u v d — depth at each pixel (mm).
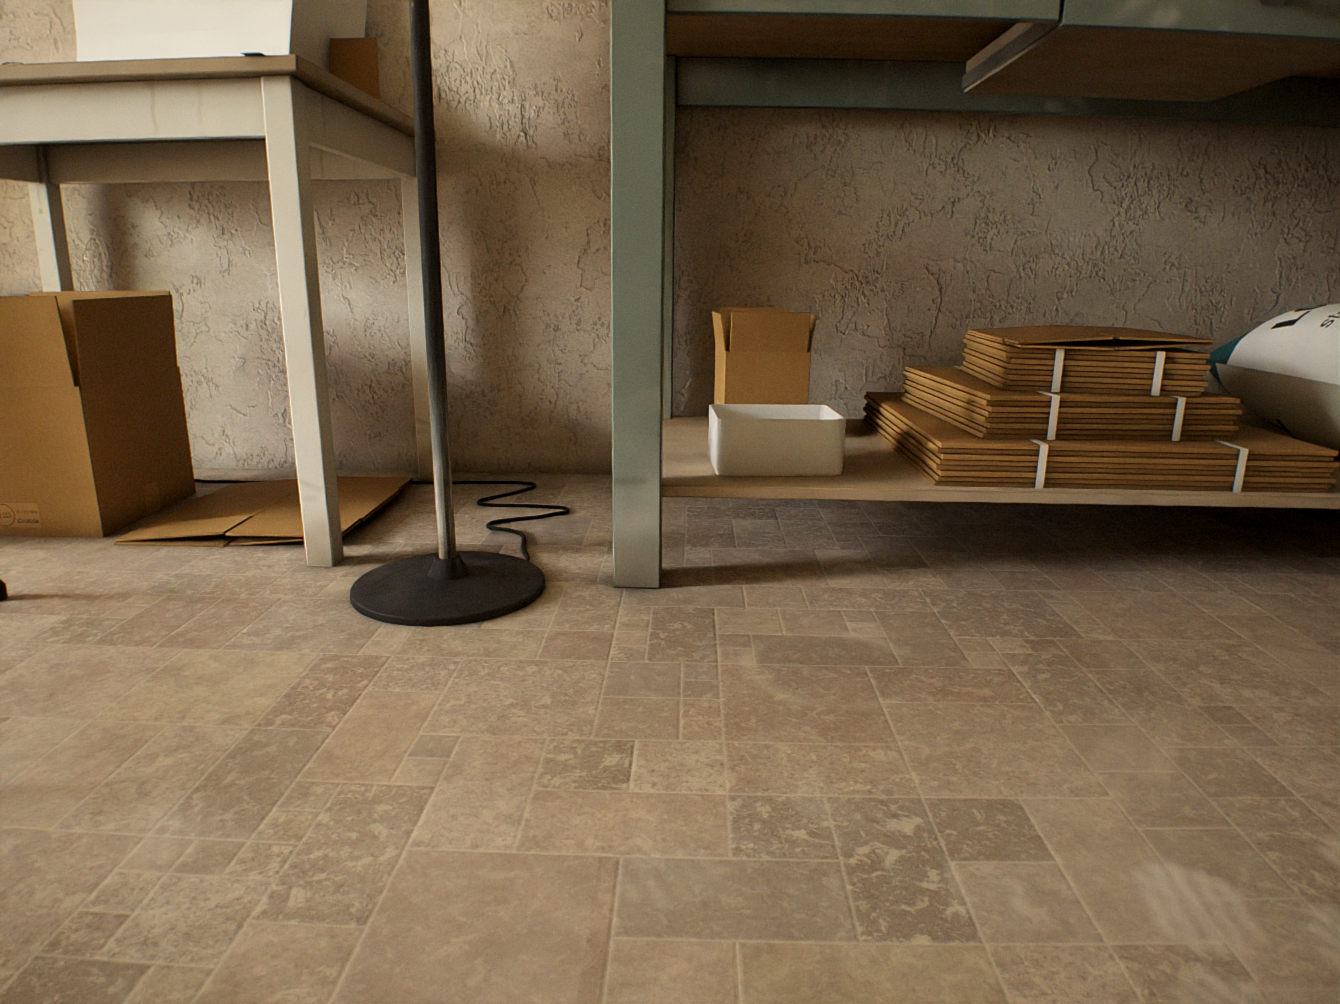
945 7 1045
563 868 654
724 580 1281
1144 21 1042
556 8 1692
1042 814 724
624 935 587
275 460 1957
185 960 552
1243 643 1070
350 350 1886
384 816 712
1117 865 658
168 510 1612
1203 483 1239
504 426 1923
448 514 1195
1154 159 1738
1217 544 1480
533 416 1916
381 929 587
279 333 1879
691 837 693
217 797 731
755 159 1761
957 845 684
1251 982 541
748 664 1007
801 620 1136
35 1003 510
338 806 724
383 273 1840
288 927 585
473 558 1312
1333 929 585
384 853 666
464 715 880
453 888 629
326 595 1199
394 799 736
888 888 635
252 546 1407
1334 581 1297
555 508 1656
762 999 534
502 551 1401
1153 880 640
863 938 585
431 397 1151
